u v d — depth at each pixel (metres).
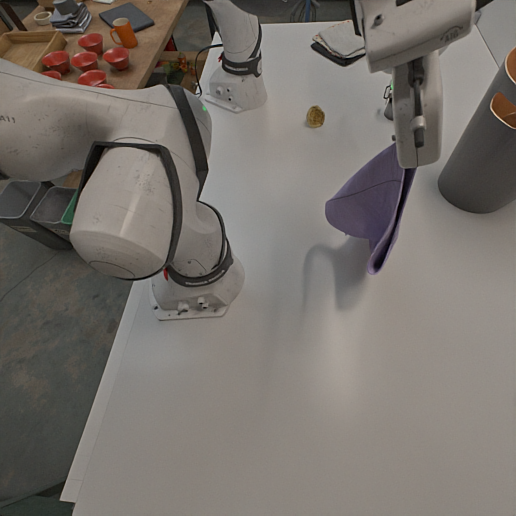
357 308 0.563
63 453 1.235
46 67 1.257
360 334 0.539
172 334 0.561
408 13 0.179
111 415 0.498
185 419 0.487
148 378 0.523
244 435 0.471
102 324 1.505
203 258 0.417
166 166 0.272
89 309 1.551
